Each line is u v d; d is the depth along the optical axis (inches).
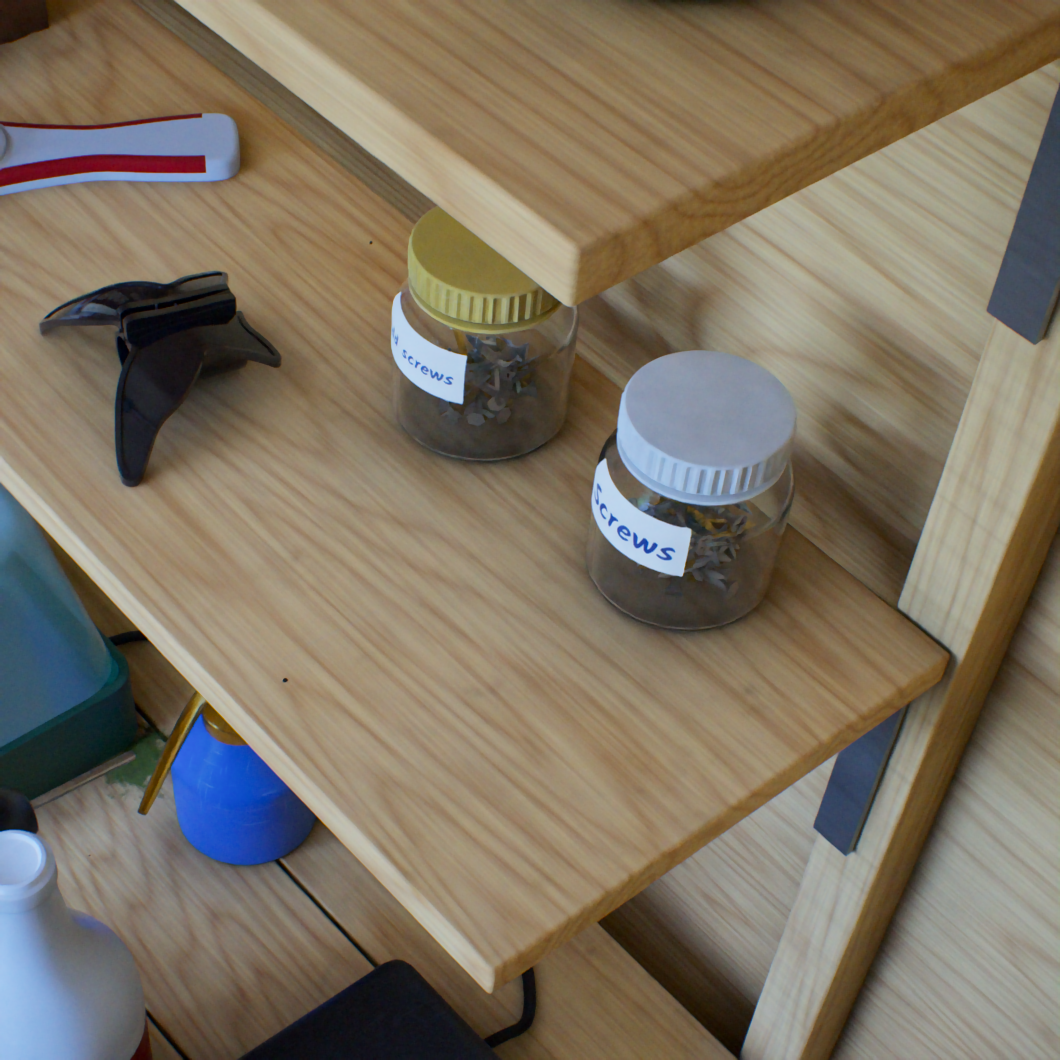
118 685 44.47
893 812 33.09
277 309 33.68
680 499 27.53
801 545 30.88
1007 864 33.71
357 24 18.03
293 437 31.77
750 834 40.02
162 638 29.24
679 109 17.46
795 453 32.59
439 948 43.47
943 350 28.64
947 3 18.83
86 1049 34.21
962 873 34.90
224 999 42.34
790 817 38.49
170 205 35.30
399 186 37.94
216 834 43.52
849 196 28.54
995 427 26.57
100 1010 34.14
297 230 35.04
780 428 27.50
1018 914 34.19
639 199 16.62
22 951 32.66
